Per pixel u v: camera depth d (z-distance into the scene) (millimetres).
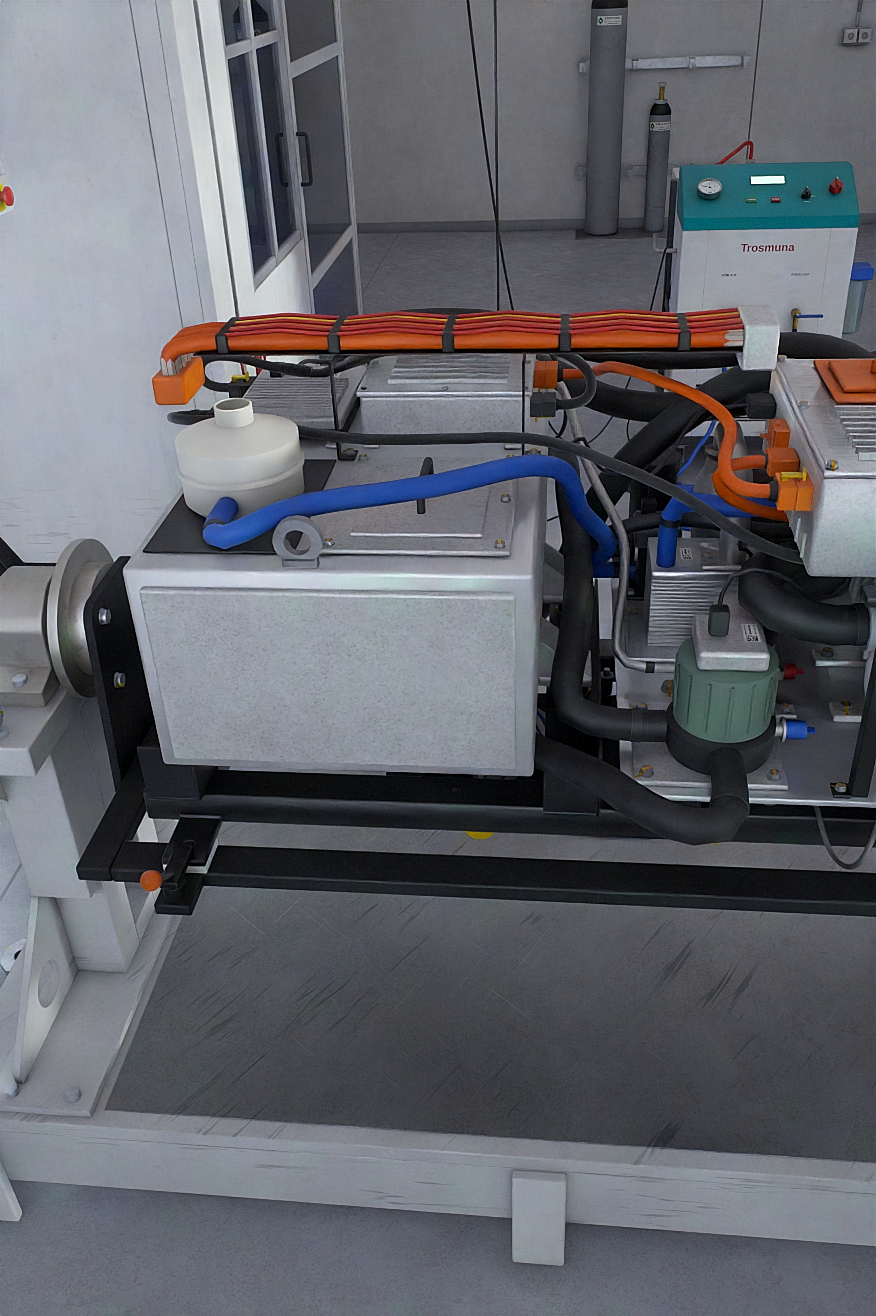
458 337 1401
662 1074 1747
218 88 2967
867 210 7697
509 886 1477
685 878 1476
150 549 1266
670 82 7403
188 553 1261
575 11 7241
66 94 2743
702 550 1570
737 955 1943
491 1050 1797
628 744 1420
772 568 1313
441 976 1930
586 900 1473
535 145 7693
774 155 7573
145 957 1974
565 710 1389
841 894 1441
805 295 3901
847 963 1919
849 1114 1676
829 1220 1645
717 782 1272
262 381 1624
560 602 1677
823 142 7500
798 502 1192
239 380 1674
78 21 2654
